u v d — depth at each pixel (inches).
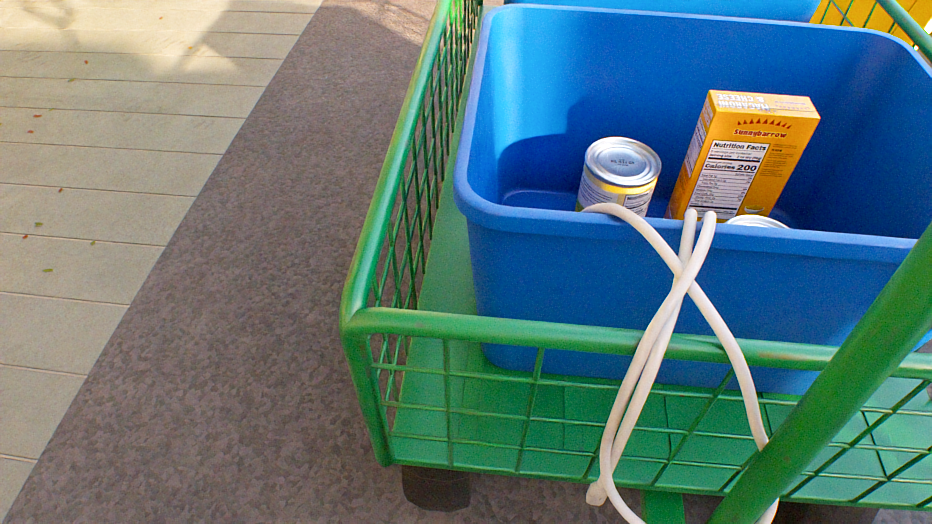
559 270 15.26
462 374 13.60
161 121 52.11
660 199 26.22
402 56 59.88
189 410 32.53
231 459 30.59
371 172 46.95
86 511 28.57
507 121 24.13
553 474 17.90
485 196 20.07
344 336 12.59
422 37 62.73
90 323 36.65
